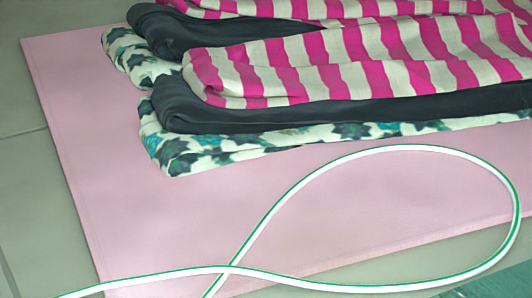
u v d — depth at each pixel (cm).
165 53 62.4
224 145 51.8
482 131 55.4
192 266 44.7
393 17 67.8
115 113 58.6
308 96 54.3
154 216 48.5
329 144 54.5
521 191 49.7
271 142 52.6
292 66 59.7
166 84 55.9
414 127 54.9
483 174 51.3
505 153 53.2
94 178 51.9
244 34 65.3
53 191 51.6
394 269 44.8
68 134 56.4
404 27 62.9
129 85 62.0
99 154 54.2
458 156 52.8
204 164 52.2
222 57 59.7
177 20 66.1
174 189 50.7
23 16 74.0
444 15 68.6
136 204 49.5
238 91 53.3
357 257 45.2
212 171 52.2
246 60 60.1
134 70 60.7
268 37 64.7
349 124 54.8
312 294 43.3
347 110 54.3
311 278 44.3
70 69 64.4
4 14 74.4
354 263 45.3
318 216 48.1
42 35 69.6
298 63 60.1
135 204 49.5
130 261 45.2
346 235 46.6
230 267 43.3
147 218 48.4
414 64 57.2
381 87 55.5
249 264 44.7
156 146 52.5
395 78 56.2
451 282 43.6
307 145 54.5
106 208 49.3
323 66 57.4
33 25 72.4
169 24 63.3
